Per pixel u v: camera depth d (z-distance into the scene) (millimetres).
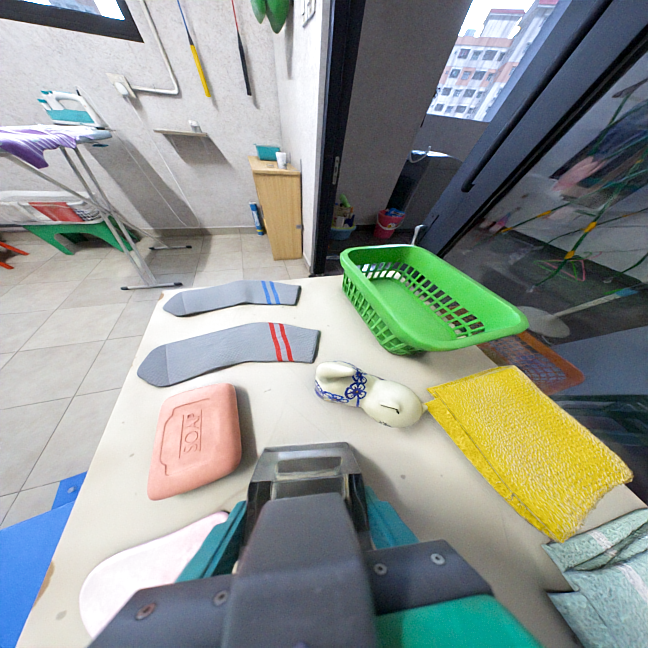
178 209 1631
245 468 141
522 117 233
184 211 1657
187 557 107
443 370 213
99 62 928
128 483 130
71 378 826
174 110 1119
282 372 197
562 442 152
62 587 101
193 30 905
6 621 174
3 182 1241
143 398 169
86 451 657
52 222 1262
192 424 138
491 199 277
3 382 794
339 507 58
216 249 1719
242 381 187
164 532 116
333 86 613
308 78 684
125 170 1319
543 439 154
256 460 144
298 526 50
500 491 133
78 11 823
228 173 1469
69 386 802
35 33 832
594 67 171
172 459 123
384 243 2089
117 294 1215
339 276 333
